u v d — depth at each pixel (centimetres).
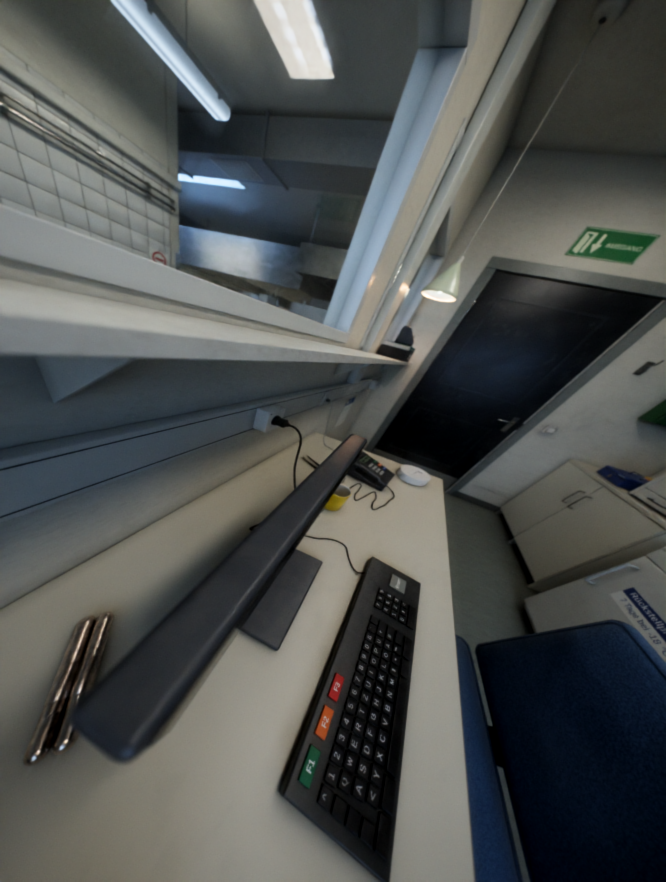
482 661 66.9
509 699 56.1
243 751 30.8
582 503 152.5
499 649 64.9
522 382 174.0
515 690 56.1
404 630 48.0
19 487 27.4
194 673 12.7
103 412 33.3
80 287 24.3
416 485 106.8
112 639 37.3
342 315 87.4
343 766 30.4
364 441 49.8
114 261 24.9
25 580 38.4
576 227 130.8
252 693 35.7
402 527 79.0
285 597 48.4
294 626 45.1
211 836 25.4
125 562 48.1
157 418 41.5
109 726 10.5
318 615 47.9
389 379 208.7
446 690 41.9
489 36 57.1
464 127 72.2
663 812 33.8
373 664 41.0
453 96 59.1
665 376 145.0
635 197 119.4
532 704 52.1
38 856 22.5
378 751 32.4
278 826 26.8
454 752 35.3
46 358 23.5
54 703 29.5
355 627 45.7
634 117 99.6
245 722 33.0
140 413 38.2
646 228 122.5
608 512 134.8
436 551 72.7
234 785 28.4
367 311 95.7
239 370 52.0
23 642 34.7
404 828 28.6
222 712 33.3
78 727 10.4
